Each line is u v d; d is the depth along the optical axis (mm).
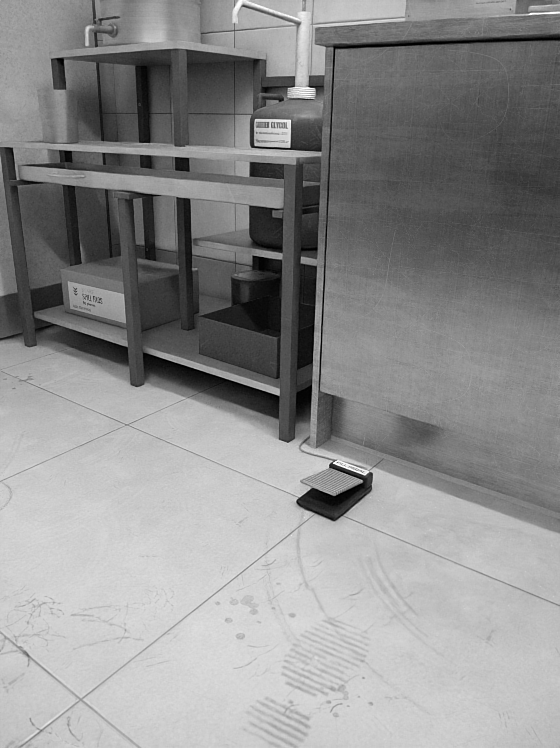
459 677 907
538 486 1289
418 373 1308
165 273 2037
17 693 866
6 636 962
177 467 1445
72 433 1588
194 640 965
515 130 1060
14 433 1581
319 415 1512
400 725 832
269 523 1251
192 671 910
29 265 2235
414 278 1251
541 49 1000
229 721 834
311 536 1215
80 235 2374
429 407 1315
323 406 1517
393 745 804
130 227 1701
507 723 836
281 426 1559
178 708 851
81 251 2395
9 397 1782
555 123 1020
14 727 816
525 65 1021
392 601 1052
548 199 1060
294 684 892
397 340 1315
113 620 1000
